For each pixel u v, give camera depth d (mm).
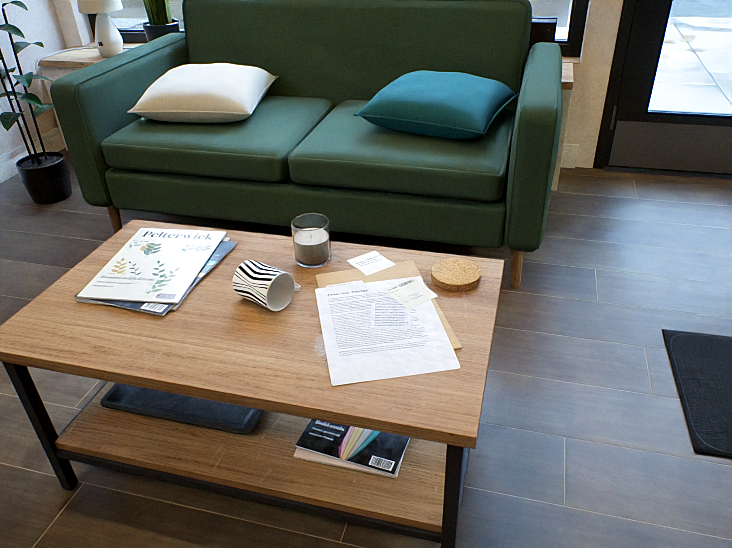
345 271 1254
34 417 1202
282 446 1224
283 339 1080
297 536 1218
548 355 1651
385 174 1774
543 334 1727
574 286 1922
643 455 1359
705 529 1202
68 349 1076
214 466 1187
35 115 2462
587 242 2147
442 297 1172
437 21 2130
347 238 2225
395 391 962
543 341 1701
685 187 2491
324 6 2219
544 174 1644
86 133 1985
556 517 1235
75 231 2338
